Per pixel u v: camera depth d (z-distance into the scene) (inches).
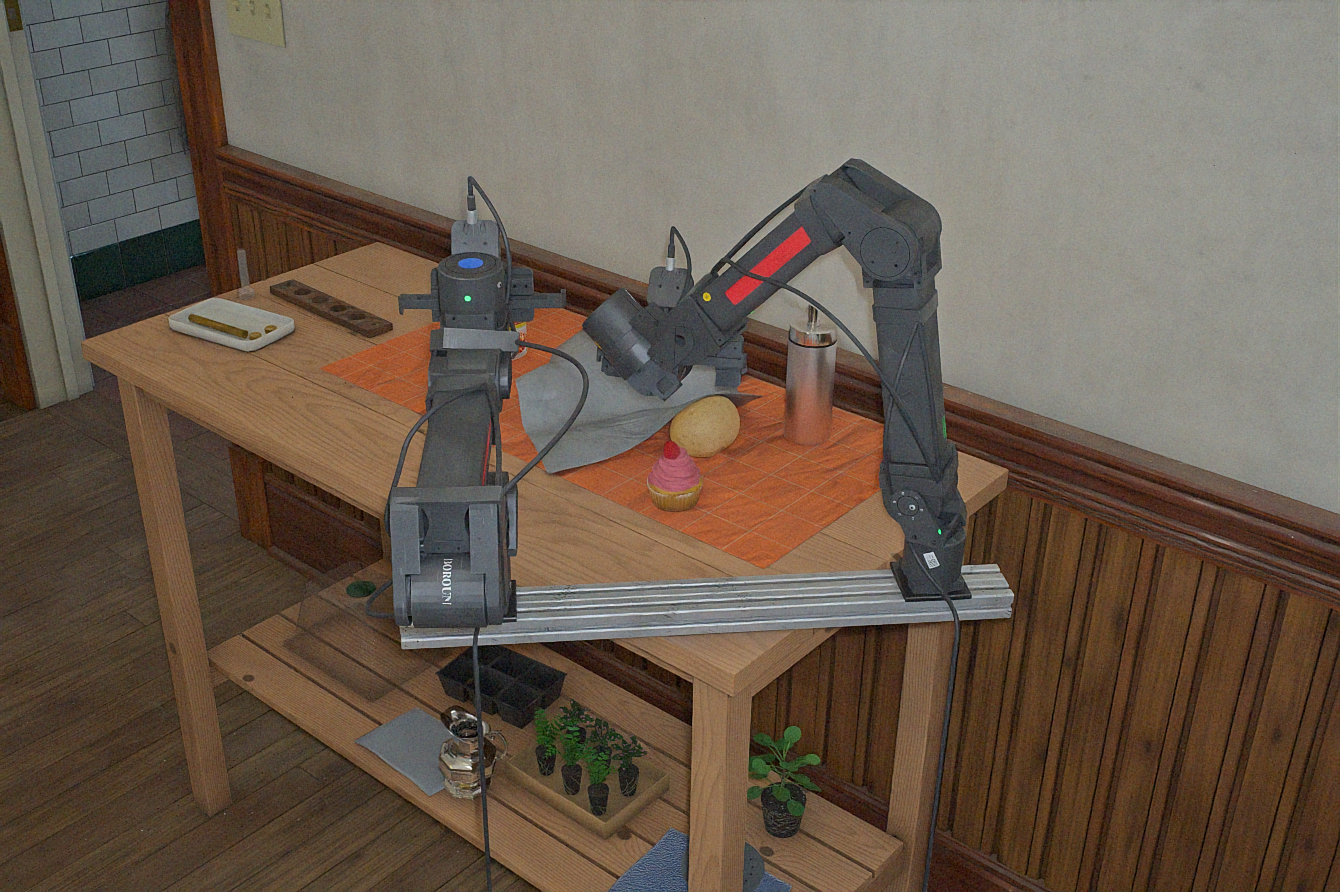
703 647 58.63
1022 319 72.17
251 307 86.69
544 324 86.57
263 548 128.99
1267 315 64.09
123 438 146.82
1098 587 74.22
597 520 67.14
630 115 84.25
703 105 80.49
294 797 101.13
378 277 92.92
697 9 78.42
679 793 84.57
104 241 176.97
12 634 117.50
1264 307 64.05
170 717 108.56
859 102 73.86
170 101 177.85
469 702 91.70
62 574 125.17
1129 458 69.81
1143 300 67.64
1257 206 62.69
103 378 158.89
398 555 46.11
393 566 46.18
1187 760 74.38
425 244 99.46
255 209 111.65
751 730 95.71
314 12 99.68
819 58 74.49
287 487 123.24
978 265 72.72
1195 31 61.78
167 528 89.01
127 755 104.79
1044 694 78.87
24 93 140.44
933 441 56.96
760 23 76.09
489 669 91.73
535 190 91.67
